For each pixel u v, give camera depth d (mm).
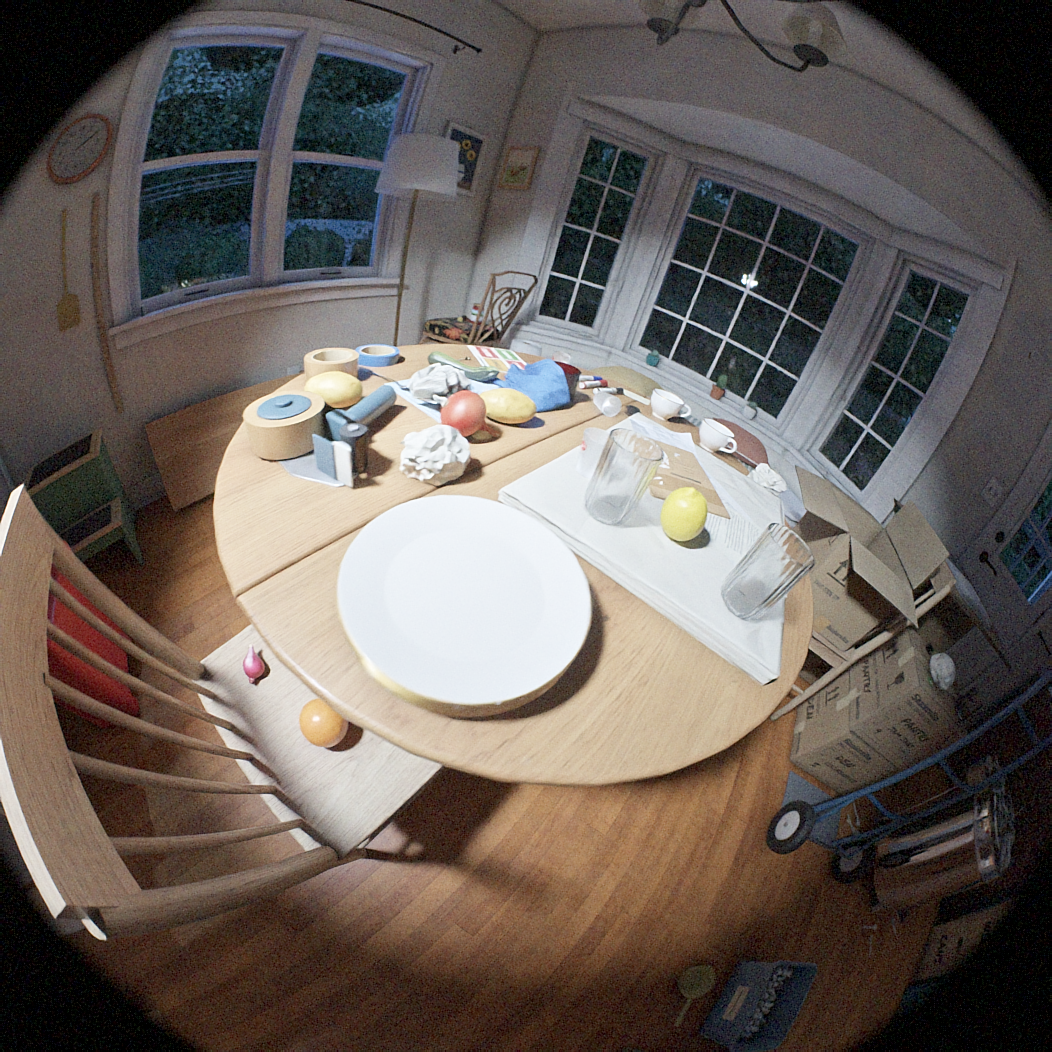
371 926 427
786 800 812
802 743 937
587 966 423
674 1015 266
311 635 248
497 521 347
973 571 822
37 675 72
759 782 872
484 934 475
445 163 952
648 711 270
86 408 627
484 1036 230
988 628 468
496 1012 297
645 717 265
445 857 613
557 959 438
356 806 362
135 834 307
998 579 701
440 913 498
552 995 350
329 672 231
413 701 211
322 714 388
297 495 354
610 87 843
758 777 887
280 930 333
